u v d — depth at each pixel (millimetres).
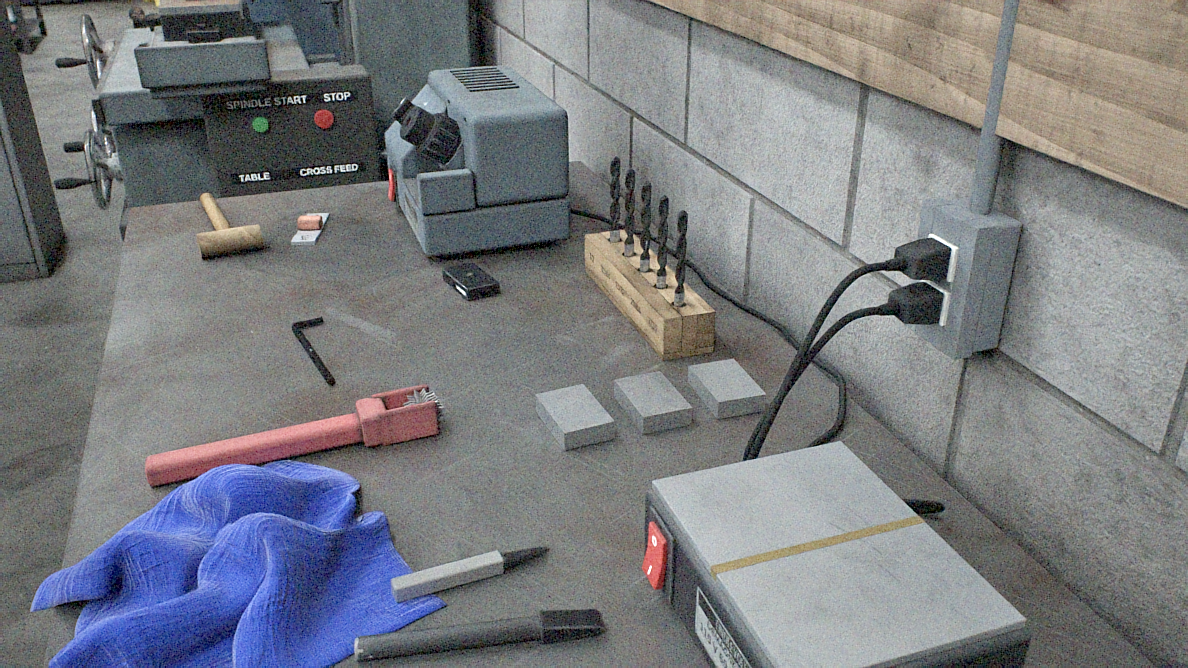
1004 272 793
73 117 5446
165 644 657
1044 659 685
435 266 1301
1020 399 816
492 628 691
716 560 653
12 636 1949
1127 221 686
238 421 961
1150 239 671
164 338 1118
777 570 645
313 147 1982
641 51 1468
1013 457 834
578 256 1331
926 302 803
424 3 2167
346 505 793
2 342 3063
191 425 955
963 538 802
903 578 638
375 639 681
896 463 897
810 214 1083
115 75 2014
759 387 979
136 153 1999
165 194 2051
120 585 735
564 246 1363
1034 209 767
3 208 3360
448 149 1303
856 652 580
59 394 2781
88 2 9042
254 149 1946
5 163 3304
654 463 897
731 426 953
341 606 729
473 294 1204
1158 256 667
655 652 692
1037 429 802
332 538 740
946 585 632
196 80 1780
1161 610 710
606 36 1596
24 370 2905
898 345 965
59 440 2572
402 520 824
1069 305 749
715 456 907
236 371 1050
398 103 2240
